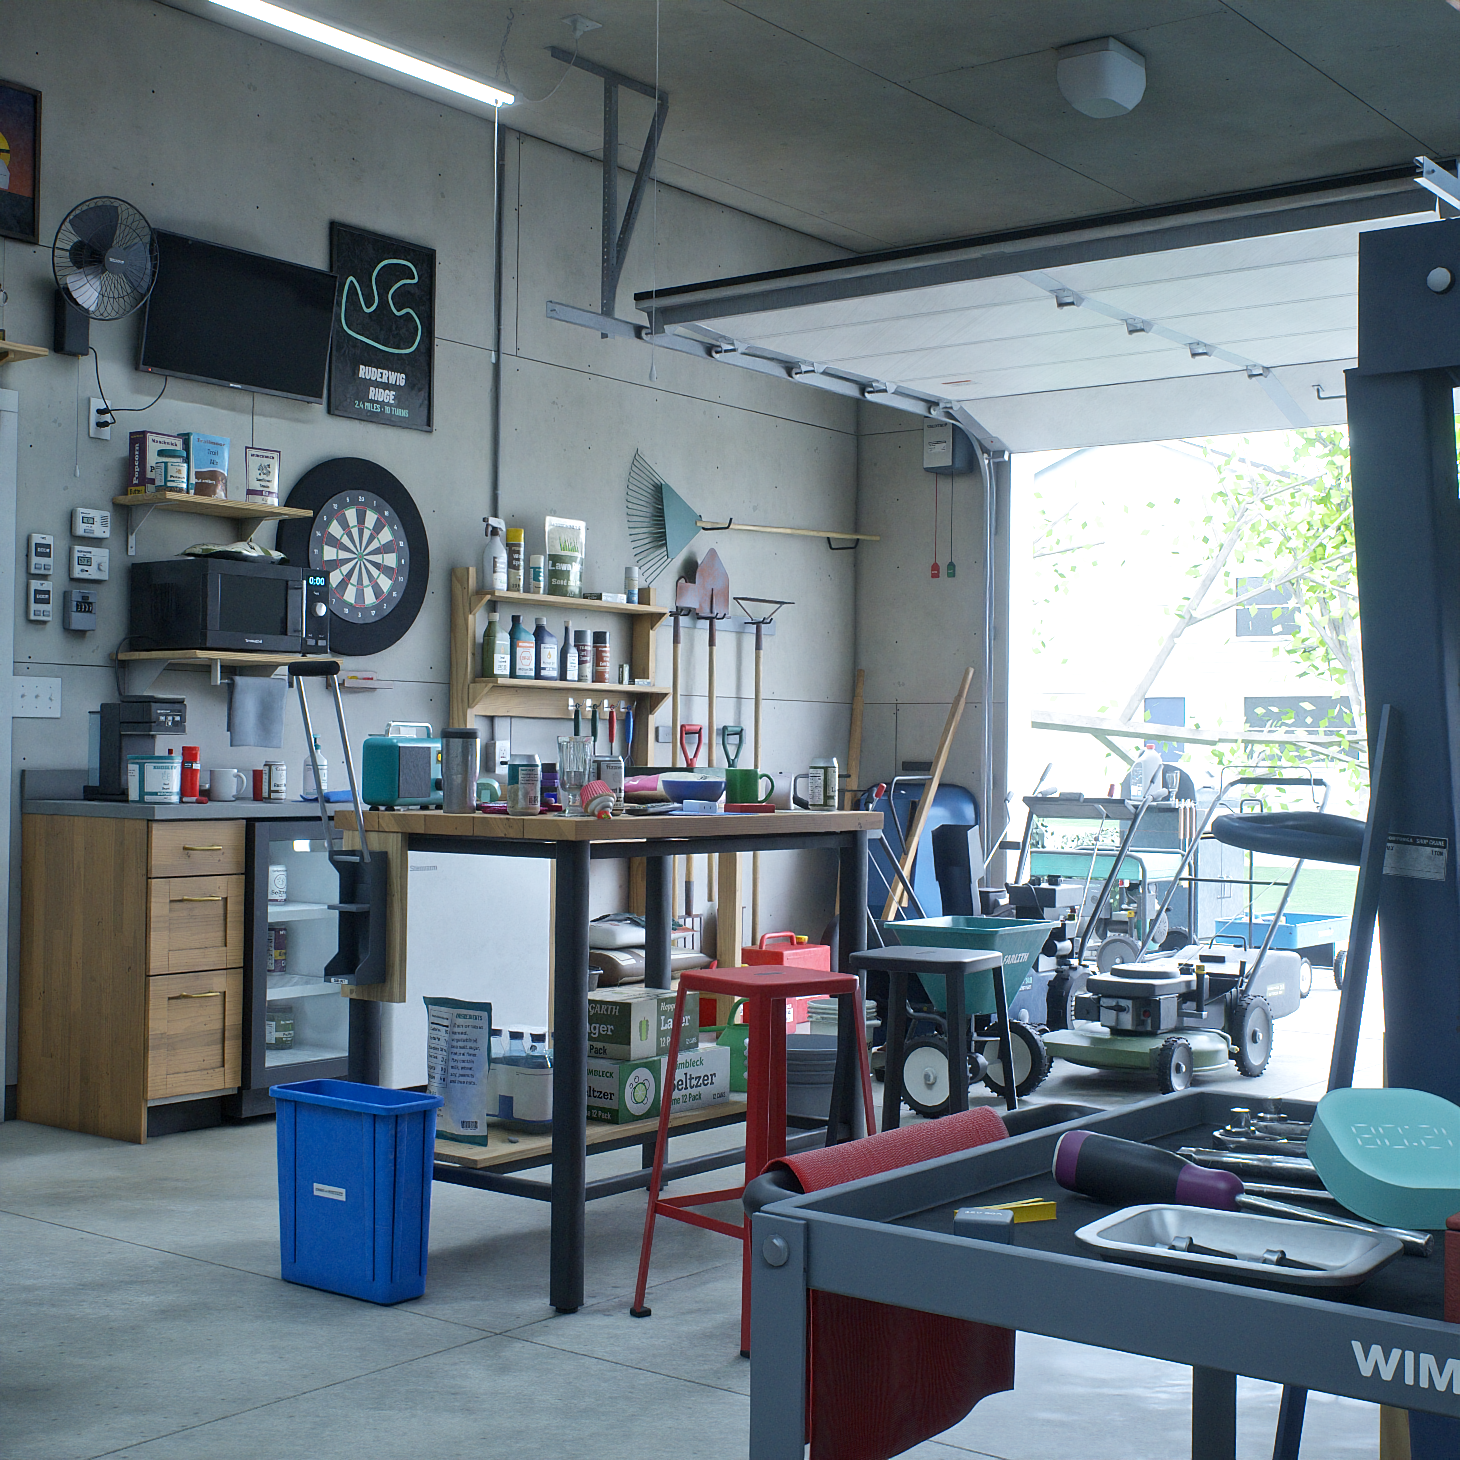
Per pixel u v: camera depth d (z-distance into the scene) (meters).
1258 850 1.713
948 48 6.706
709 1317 3.971
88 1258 4.367
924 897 8.825
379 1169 4.013
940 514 9.159
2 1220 4.707
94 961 5.775
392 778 4.313
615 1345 3.775
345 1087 4.272
